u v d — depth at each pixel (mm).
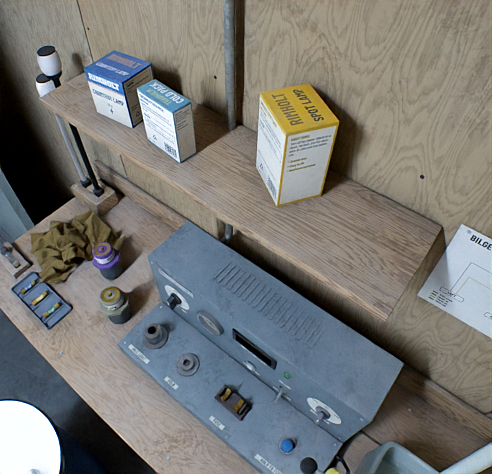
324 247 592
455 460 876
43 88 1015
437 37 447
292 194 627
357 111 591
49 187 2080
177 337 1019
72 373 1009
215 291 852
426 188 598
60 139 1502
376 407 705
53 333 1076
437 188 585
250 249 1084
